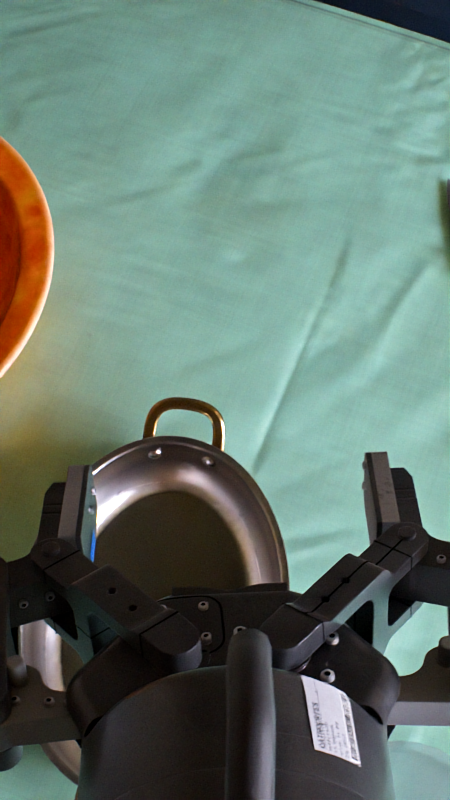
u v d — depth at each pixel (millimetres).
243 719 177
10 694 311
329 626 319
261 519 680
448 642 320
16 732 308
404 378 743
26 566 349
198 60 817
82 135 788
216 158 788
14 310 681
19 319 679
